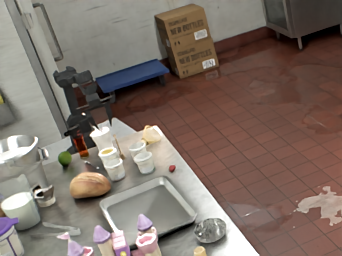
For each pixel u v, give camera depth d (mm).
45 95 3263
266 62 5689
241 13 6114
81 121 2884
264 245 3249
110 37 5675
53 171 2449
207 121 4782
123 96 5625
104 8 5544
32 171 2218
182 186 2146
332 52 5588
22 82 3189
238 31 6181
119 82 5508
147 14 5729
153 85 5728
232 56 6022
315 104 4676
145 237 1669
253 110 4798
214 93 5264
